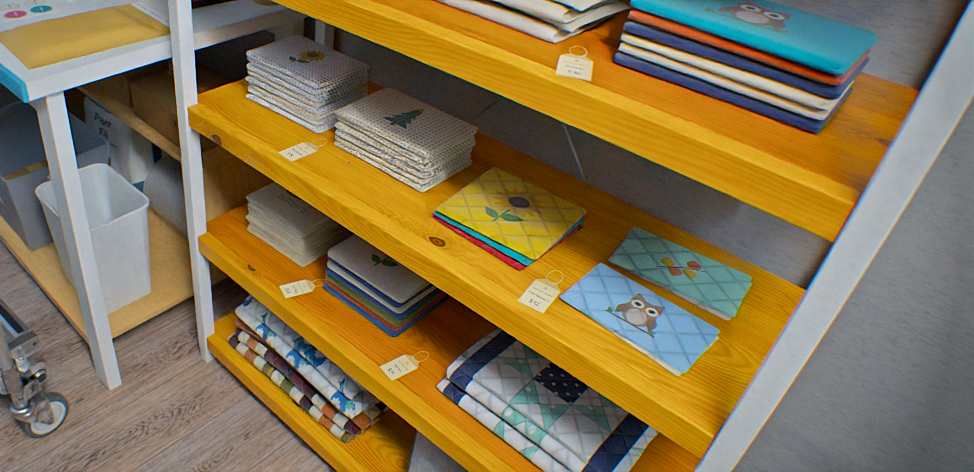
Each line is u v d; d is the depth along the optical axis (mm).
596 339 914
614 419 1130
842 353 1044
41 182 1950
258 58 1378
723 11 756
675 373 860
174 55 1375
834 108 721
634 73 799
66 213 1468
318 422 1616
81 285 1596
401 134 1189
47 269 2000
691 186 1139
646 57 788
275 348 1631
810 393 1108
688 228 1171
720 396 835
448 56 870
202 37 1458
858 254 591
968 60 481
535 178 1243
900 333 968
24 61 1301
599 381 886
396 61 1542
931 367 951
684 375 863
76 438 1667
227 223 1673
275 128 1361
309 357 1546
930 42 816
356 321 1414
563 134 1292
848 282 606
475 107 1426
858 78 827
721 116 715
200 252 1662
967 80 486
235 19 1516
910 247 918
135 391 1796
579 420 1128
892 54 853
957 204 857
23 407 1558
